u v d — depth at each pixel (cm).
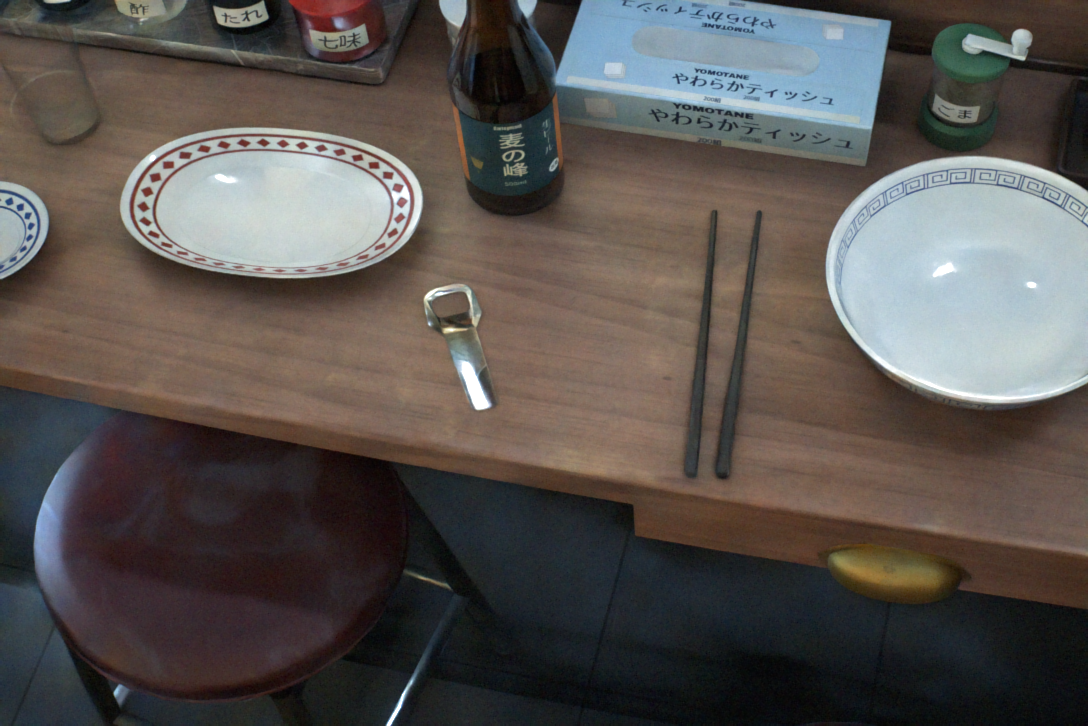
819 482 111.4
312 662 134.3
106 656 133.5
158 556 137.8
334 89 133.9
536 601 191.7
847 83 126.4
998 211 118.6
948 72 121.8
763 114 124.9
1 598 192.8
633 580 193.1
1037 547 108.0
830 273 111.2
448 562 162.7
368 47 134.5
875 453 112.6
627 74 127.5
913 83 132.7
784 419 114.4
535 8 138.8
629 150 129.3
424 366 117.8
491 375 117.2
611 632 189.1
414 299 121.3
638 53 128.8
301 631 134.0
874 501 110.4
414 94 133.3
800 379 116.3
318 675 186.5
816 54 128.3
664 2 132.0
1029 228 118.1
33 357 118.8
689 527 118.4
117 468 143.1
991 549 109.2
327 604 135.3
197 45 134.3
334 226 124.7
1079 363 111.1
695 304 120.4
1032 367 113.8
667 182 127.3
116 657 133.3
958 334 116.3
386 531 140.1
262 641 133.2
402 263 123.3
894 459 112.2
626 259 123.0
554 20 137.9
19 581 194.1
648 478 111.9
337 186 127.0
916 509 109.9
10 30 138.1
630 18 131.0
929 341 116.0
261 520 139.7
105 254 124.4
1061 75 132.9
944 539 109.3
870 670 185.4
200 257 122.1
